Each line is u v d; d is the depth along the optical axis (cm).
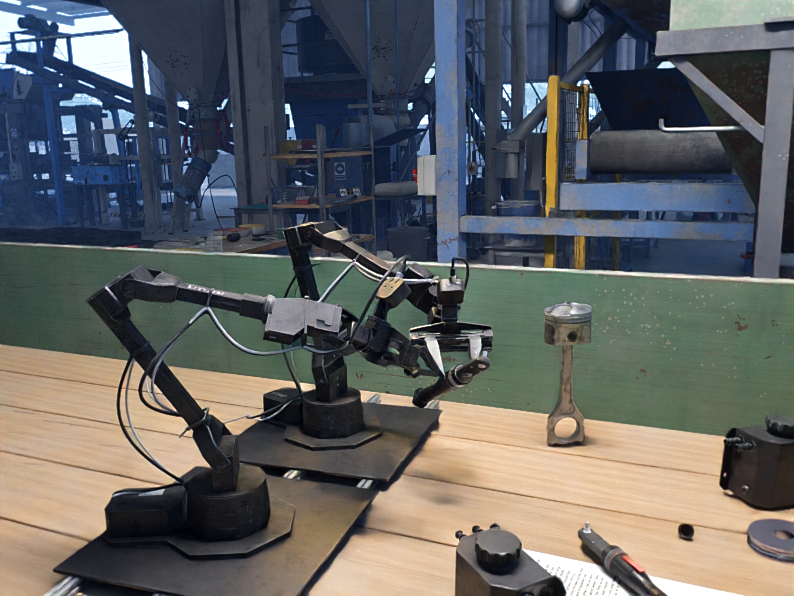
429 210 1554.5
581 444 161.2
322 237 150.2
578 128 444.5
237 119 1053.3
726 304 158.3
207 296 115.1
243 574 111.3
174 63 1118.8
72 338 240.6
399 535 127.1
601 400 173.6
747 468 132.6
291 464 148.4
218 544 118.0
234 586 108.4
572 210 370.6
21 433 175.4
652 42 432.5
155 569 113.2
